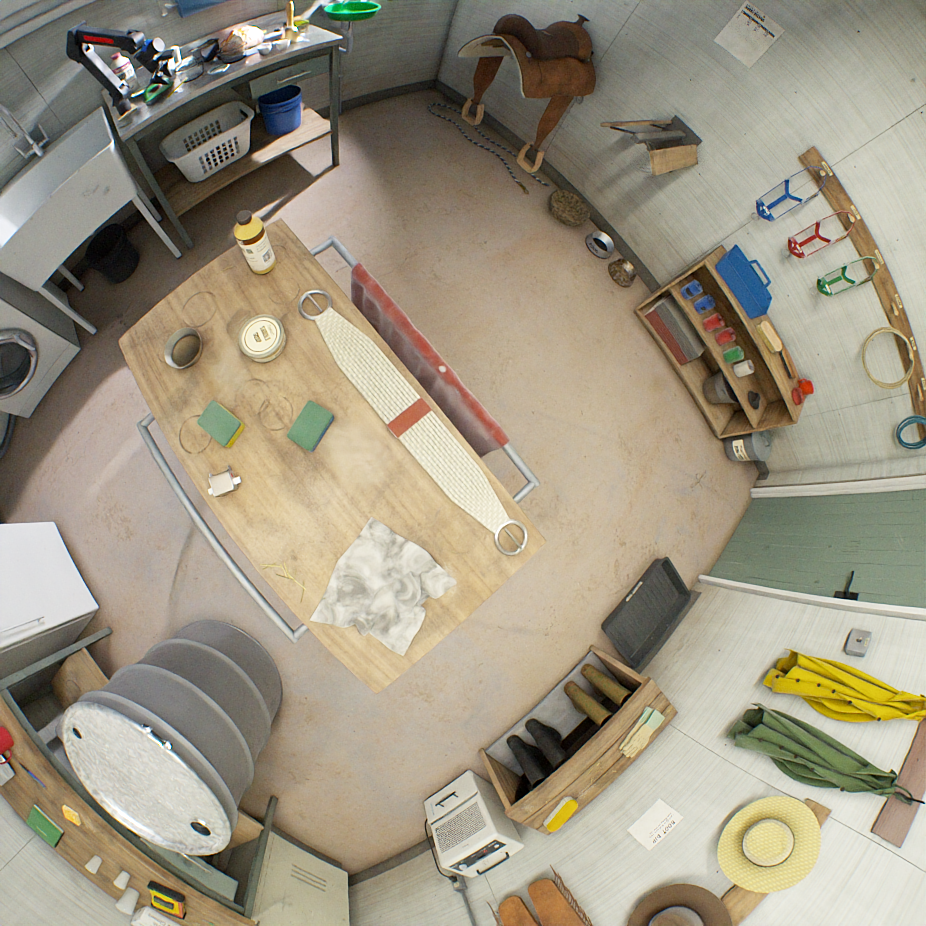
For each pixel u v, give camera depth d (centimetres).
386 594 73.3
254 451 70.0
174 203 114.3
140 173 103.7
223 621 131.9
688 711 124.2
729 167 107.4
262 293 73.0
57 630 78.4
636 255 195.9
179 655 92.4
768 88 56.7
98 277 123.9
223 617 132.1
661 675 155.4
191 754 57.1
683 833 70.2
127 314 129.8
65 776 35.1
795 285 121.4
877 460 120.2
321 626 69.6
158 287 135.4
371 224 166.1
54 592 84.5
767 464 207.9
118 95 41.8
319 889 87.7
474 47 100.2
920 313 59.8
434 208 175.8
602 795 113.4
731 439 202.6
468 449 81.2
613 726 117.8
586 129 150.3
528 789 141.8
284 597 68.4
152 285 134.4
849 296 95.5
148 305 133.5
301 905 69.6
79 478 117.1
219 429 65.5
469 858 94.8
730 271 130.7
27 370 87.1
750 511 206.3
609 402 188.2
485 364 172.7
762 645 120.8
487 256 179.9
